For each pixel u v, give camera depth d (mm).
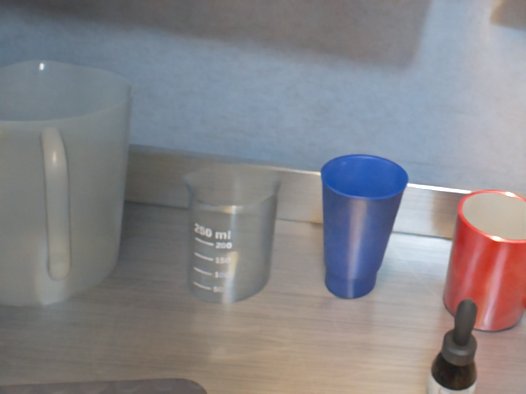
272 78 572
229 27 552
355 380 413
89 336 407
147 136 581
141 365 393
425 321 482
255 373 403
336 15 557
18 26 537
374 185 520
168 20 546
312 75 574
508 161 621
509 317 483
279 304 470
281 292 484
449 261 498
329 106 586
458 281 481
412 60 577
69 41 545
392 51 573
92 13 538
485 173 624
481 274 465
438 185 590
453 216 596
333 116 589
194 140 586
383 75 580
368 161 516
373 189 521
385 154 607
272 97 578
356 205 449
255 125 586
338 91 581
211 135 586
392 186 511
